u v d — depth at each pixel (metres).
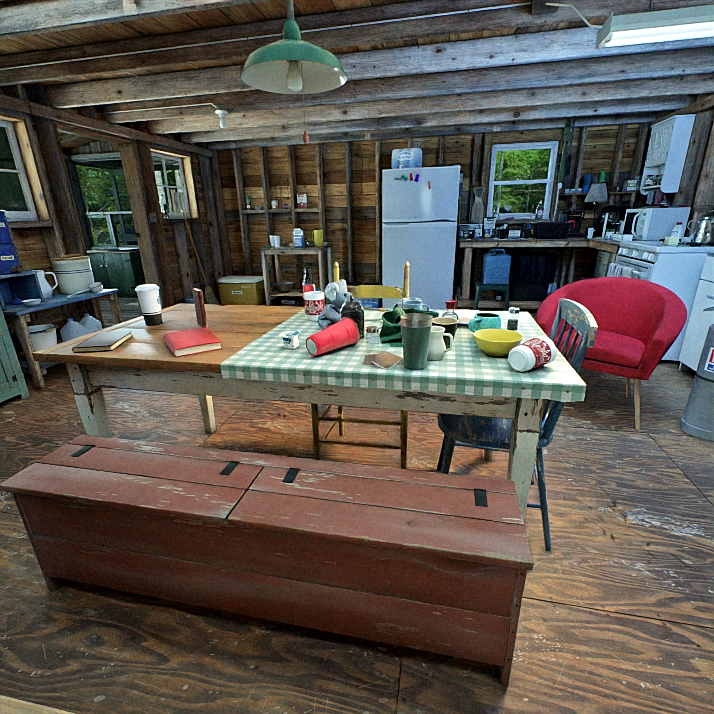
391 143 5.313
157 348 1.442
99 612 1.291
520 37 2.595
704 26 1.621
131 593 1.354
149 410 2.658
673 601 1.283
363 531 0.989
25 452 2.204
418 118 4.461
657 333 2.121
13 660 1.155
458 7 2.129
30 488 1.179
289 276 6.233
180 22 2.341
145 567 1.218
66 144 6.141
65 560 1.293
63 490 1.166
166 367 1.323
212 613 1.279
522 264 4.739
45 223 3.442
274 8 2.211
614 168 4.800
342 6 2.206
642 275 3.119
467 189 5.303
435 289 4.865
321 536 0.994
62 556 1.289
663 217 3.781
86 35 2.478
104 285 6.604
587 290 2.643
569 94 3.614
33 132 3.304
